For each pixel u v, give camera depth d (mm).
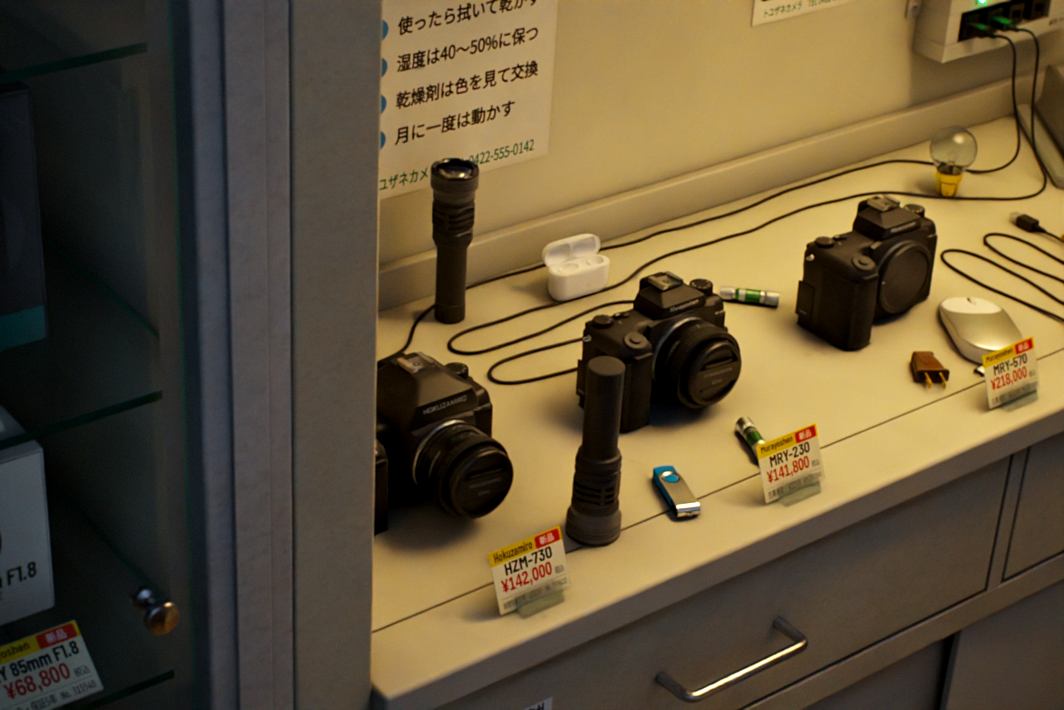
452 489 1511
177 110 1122
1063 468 1821
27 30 1349
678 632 1578
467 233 1777
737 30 1970
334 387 1255
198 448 1219
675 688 1571
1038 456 1787
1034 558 1858
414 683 1398
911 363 1796
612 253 1948
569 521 1544
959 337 1807
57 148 1362
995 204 2076
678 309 1687
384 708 1389
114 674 1542
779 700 1704
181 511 1264
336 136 1173
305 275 1203
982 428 1710
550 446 1657
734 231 1999
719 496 1607
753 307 1870
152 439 1368
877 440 1687
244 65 1111
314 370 1239
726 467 1642
